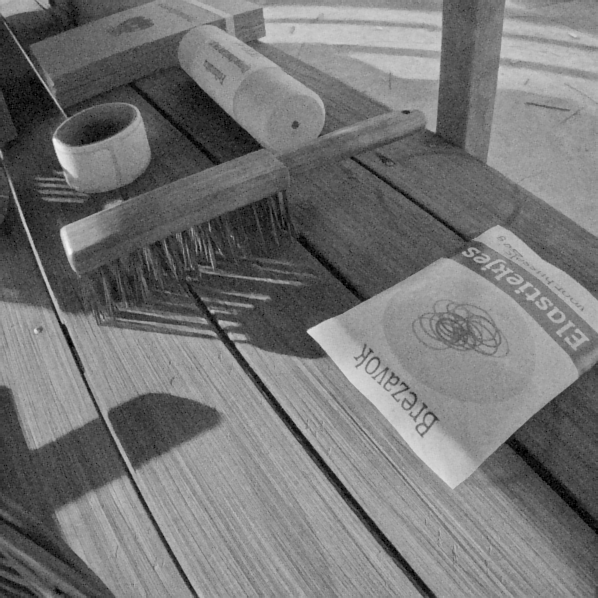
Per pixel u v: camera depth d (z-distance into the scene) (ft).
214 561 0.860
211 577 0.841
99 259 1.144
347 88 1.957
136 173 1.641
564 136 3.160
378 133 1.345
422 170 1.562
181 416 1.065
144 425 1.056
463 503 0.895
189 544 0.883
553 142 3.115
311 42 4.392
